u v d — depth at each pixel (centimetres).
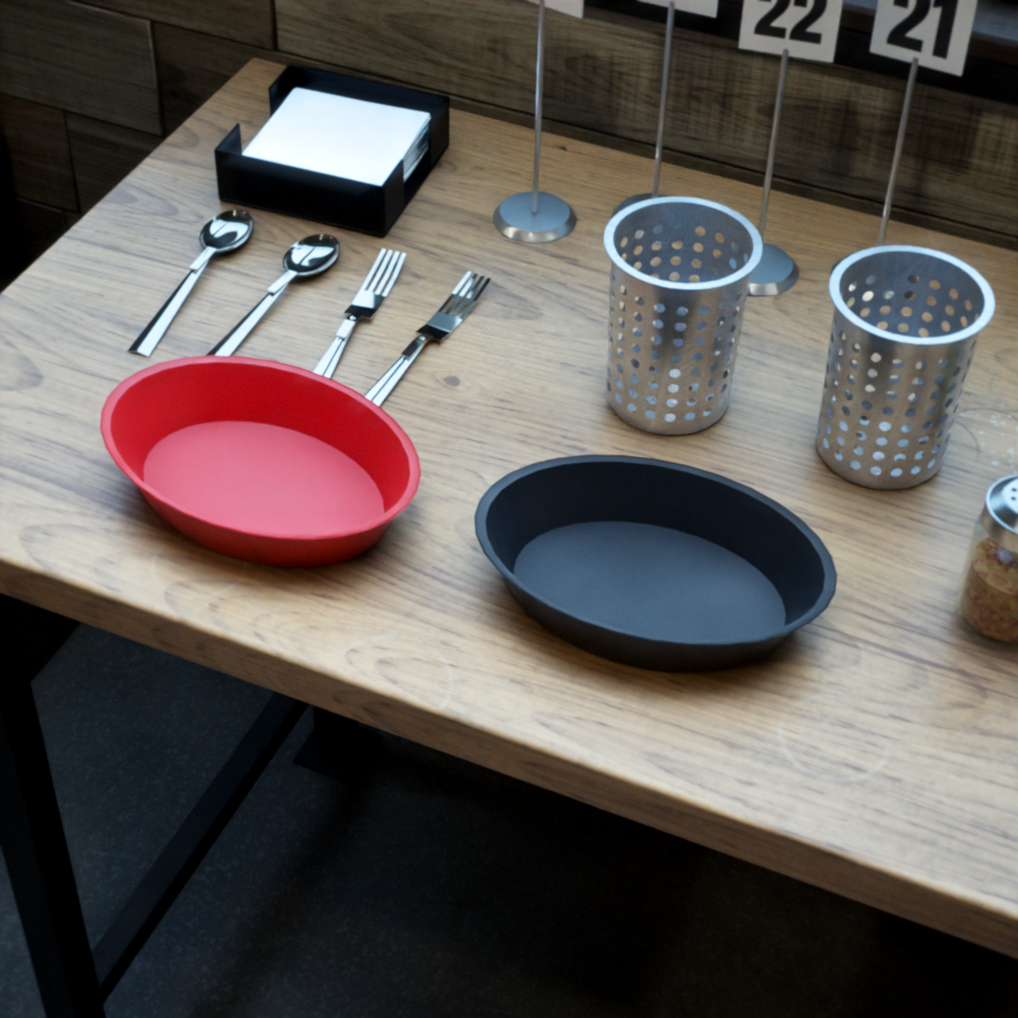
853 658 122.1
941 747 116.8
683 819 114.8
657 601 124.9
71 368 141.8
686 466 128.2
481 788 227.3
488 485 133.4
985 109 153.4
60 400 139.0
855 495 133.5
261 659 122.2
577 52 165.8
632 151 169.9
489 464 135.0
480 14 167.4
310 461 134.2
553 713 118.1
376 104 163.1
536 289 150.3
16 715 150.3
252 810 224.1
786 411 140.0
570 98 169.2
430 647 122.0
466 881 217.4
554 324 147.0
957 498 133.5
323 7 174.0
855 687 120.3
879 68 152.6
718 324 140.1
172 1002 205.1
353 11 172.9
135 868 217.7
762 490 133.6
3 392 139.6
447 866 218.9
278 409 136.3
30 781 155.7
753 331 146.9
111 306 147.4
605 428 138.1
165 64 186.0
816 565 122.5
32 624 233.8
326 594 125.2
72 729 232.5
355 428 133.5
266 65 174.4
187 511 124.0
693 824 114.7
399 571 126.9
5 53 193.4
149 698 236.4
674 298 128.7
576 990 207.3
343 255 153.0
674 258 153.8
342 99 163.6
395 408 139.2
